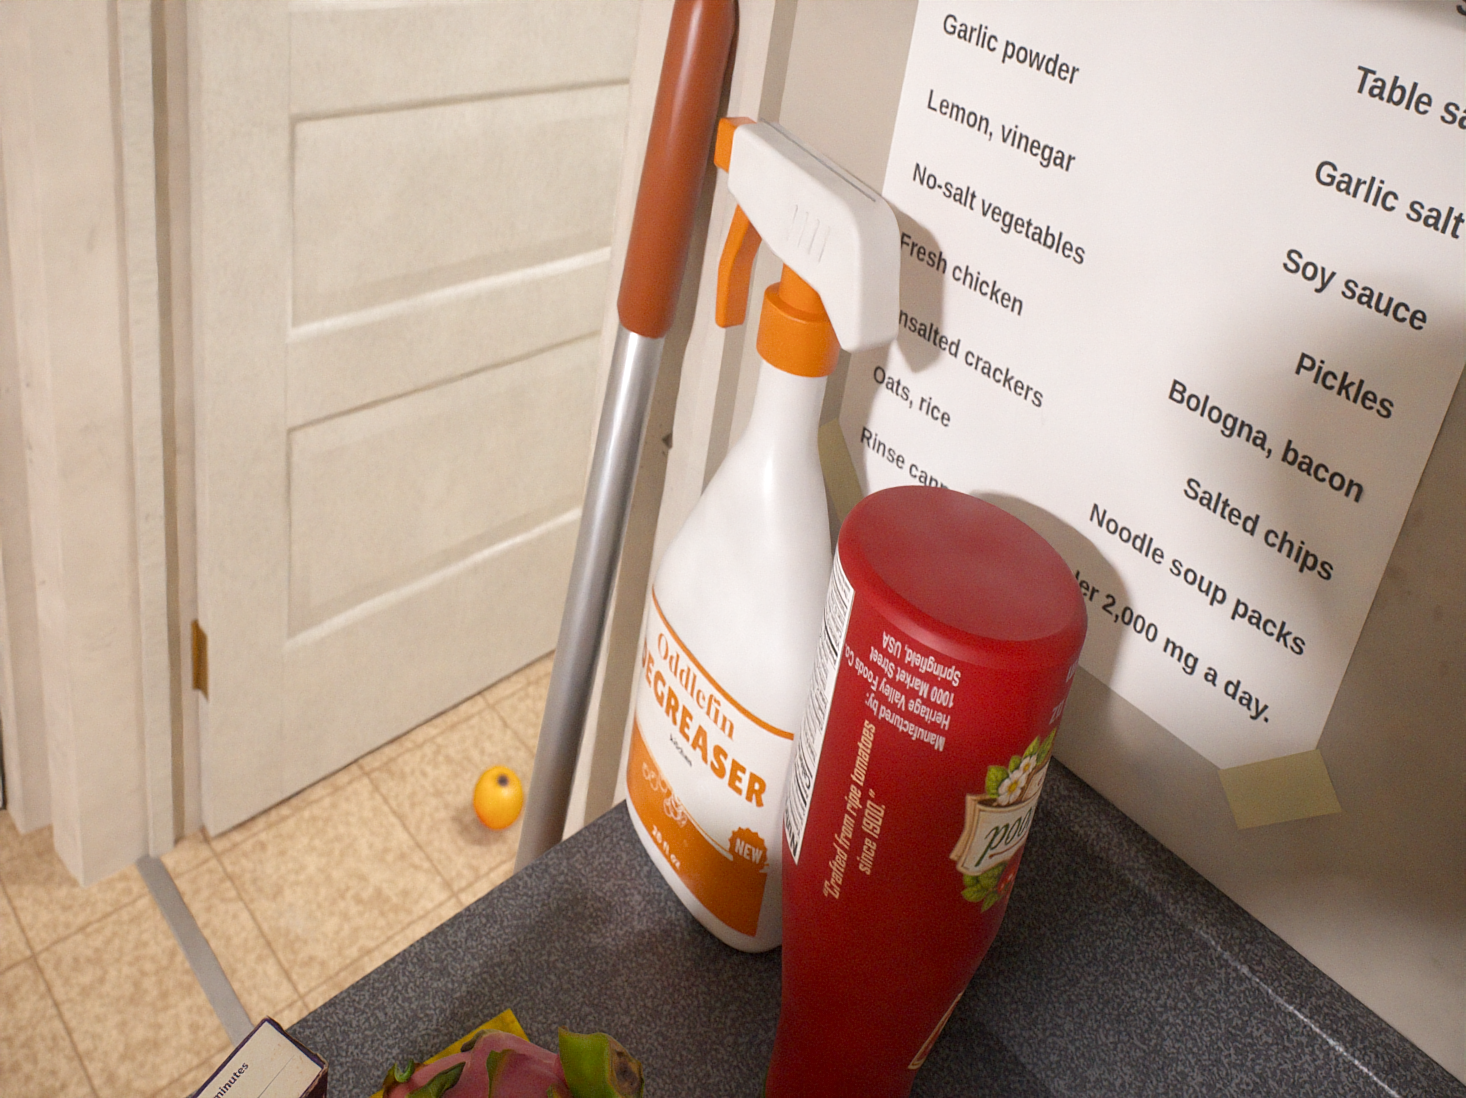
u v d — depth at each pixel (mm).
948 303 487
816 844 384
